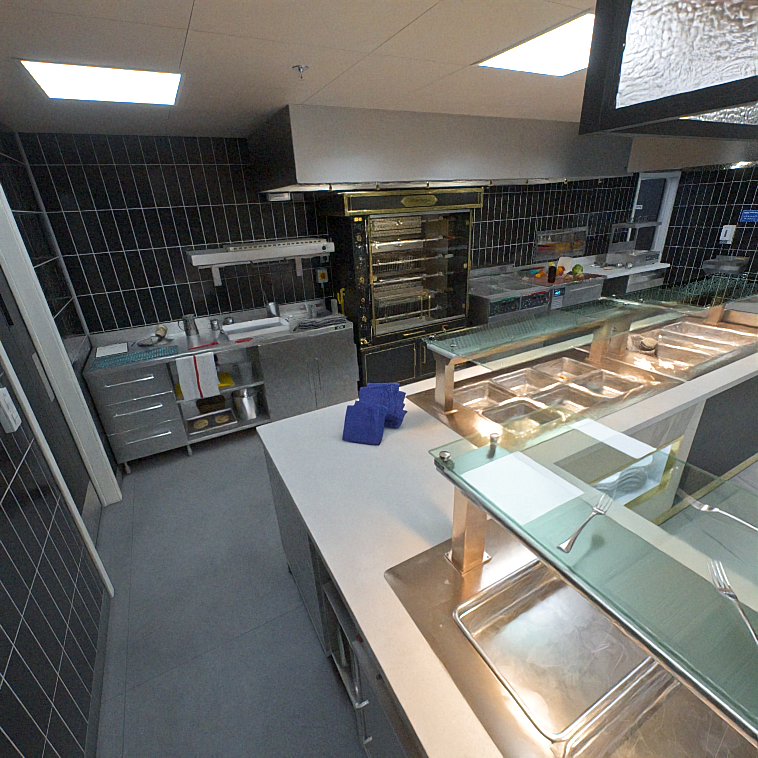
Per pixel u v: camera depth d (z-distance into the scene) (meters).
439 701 0.821
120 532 2.558
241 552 2.358
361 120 2.538
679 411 1.975
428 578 1.087
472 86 2.156
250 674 1.732
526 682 0.927
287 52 1.561
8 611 1.190
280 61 1.651
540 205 5.049
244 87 1.966
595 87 1.040
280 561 2.284
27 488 1.513
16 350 2.036
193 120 2.589
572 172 3.534
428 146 2.811
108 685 1.719
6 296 2.090
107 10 1.178
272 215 3.588
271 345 3.276
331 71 1.803
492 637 1.026
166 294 3.401
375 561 1.153
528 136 3.183
